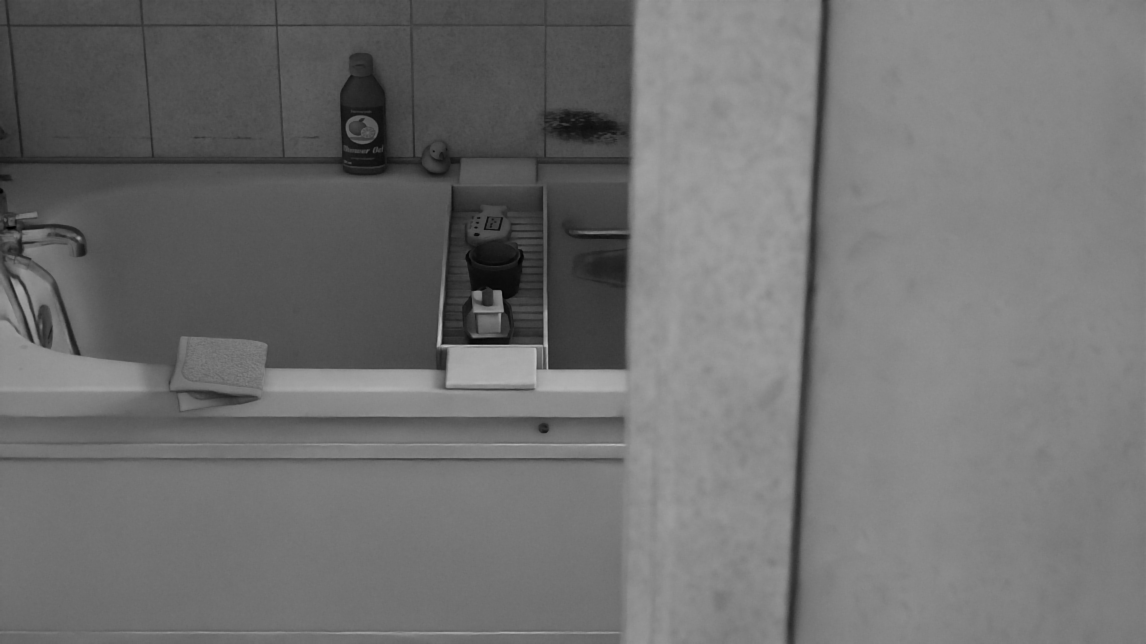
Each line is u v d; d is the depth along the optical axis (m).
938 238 1.097
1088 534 1.168
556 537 3.448
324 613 3.507
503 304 3.523
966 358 1.125
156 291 3.922
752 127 1.058
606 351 3.998
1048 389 1.132
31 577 3.479
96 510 3.428
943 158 1.079
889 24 1.050
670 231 1.094
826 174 1.083
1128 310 1.113
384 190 3.890
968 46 1.055
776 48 1.040
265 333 3.978
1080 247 1.099
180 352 3.354
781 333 1.101
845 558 1.175
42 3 3.818
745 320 1.100
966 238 1.097
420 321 3.980
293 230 3.912
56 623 3.515
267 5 3.819
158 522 3.437
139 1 3.817
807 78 1.044
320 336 3.985
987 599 1.185
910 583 1.181
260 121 3.909
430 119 3.907
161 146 3.929
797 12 1.031
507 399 3.330
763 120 1.055
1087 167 1.081
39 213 3.779
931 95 1.065
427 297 3.964
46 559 3.465
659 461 1.149
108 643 3.526
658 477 1.153
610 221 3.911
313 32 3.840
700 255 1.089
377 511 3.428
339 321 3.978
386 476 3.402
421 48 3.853
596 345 3.994
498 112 3.902
